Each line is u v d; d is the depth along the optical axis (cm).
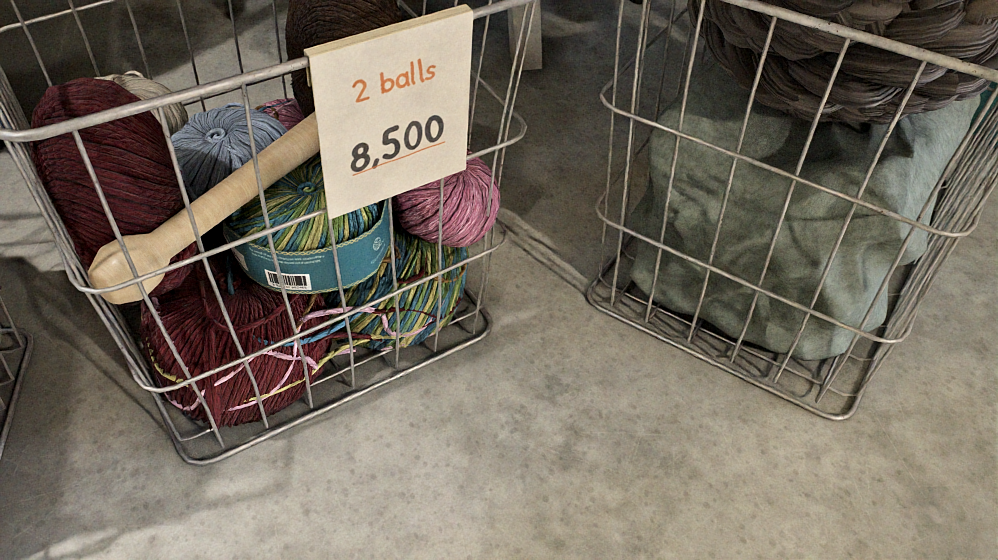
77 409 66.1
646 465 64.2
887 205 57.4
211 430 64.5
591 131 92.8
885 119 55.2
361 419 66.3
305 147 57.4
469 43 47.9
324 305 64.0
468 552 59.0
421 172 53.0
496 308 74.6
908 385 70.2
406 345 68.8
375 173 50.8
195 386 56.1
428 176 53.6
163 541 58.9
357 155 49.0
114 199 49.8
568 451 64.9
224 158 61.8
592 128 93.2
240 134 63.2
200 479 62.2
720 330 73.7
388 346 68.3
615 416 67.2
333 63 43.7
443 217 60.3
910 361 72.0
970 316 75.8
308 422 65.9
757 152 65.1
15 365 68.8
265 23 106.1
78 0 108.5
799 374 70.2
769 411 68.0
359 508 61.0
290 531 59.7
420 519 60.6
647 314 71.9
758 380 70.1
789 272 61.6
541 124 93.4
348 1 63.6
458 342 71.9
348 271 57.5
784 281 63.0
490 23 107.8
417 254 63.5
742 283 63.0
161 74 97.7
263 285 58.2
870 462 65.0
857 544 60.3
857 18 48.1
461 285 69.5
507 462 64.0
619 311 74.9
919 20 47.3
